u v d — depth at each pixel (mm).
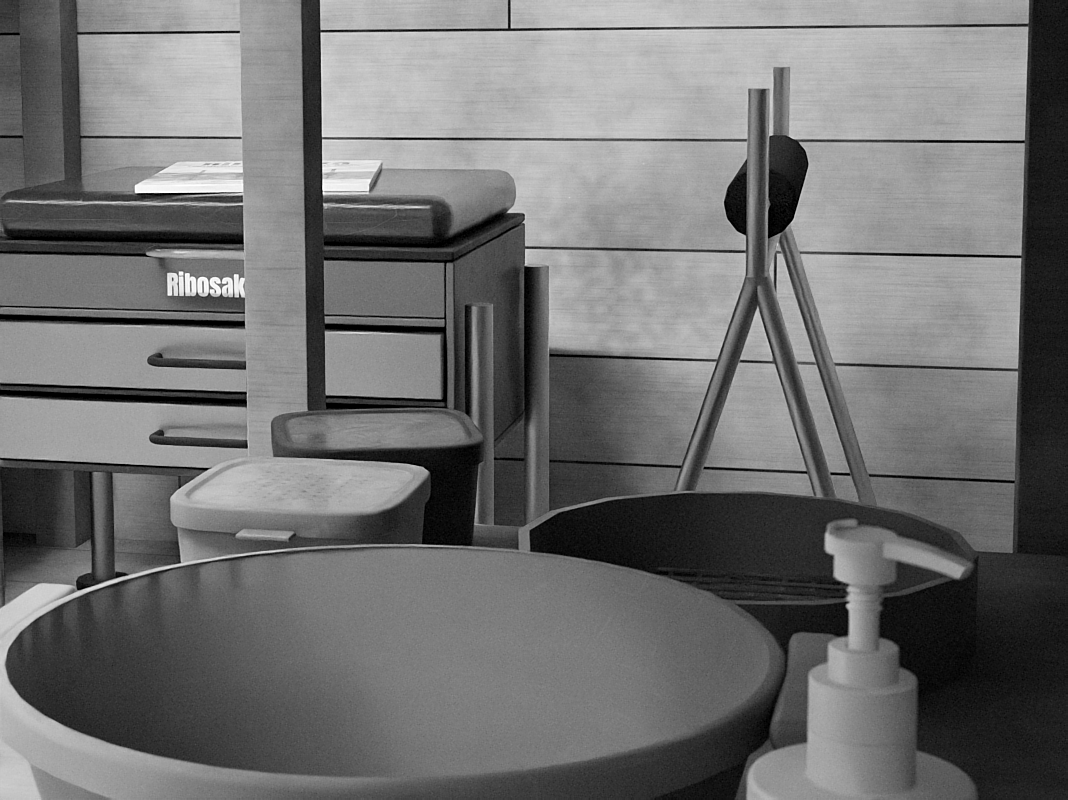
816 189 2237
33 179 2414
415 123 2342
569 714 916
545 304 2119
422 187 1928
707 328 2287
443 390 1846
